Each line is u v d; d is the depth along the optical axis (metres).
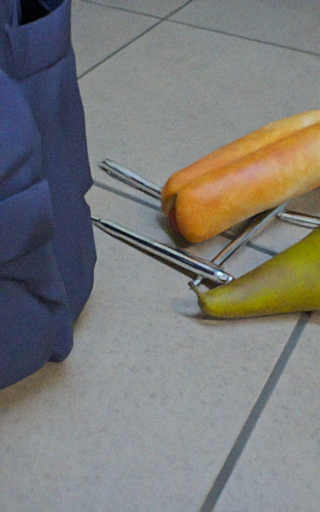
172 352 0.325
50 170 0.239
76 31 0.665
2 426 0.293
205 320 0.342
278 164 0.357
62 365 0.320
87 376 0.314
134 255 0.385
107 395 0.305
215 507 0.261
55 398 0.304
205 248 0.389
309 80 0.565
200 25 0.672
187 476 0.272
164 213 0.394
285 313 0.345
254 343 0.329
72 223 0.270
